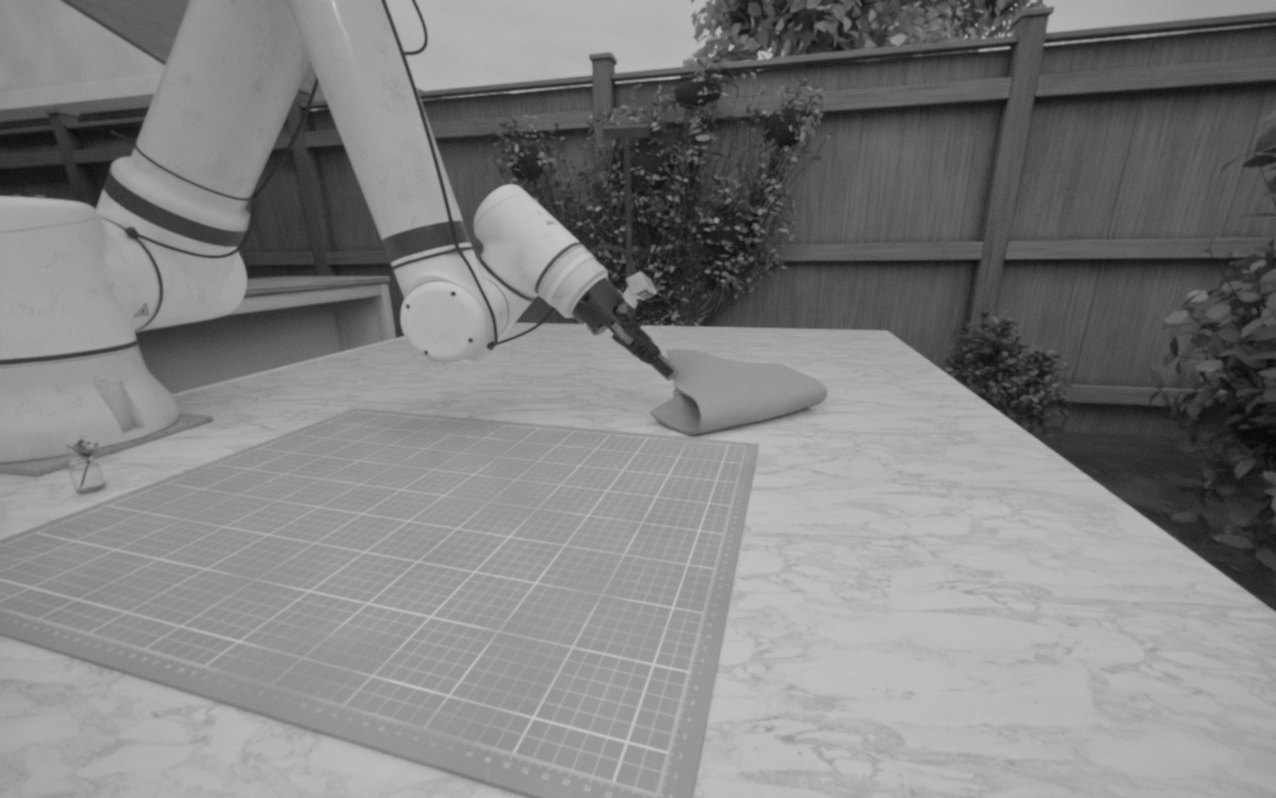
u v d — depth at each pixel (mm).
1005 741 249
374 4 545
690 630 319
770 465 565
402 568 386
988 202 2227
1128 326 2271
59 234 582
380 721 261
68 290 592
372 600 351
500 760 240
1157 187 2111
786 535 428
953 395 813
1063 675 286
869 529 435
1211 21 1892
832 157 2345
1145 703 268
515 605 344
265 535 434
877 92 2180
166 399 697
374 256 2951
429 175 588
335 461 585
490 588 362
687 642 310
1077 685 280
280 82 695
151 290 692
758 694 277
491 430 678
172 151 674
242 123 690
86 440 606
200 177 697
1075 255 2184
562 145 2603
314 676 289
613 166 2373
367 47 541
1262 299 1203
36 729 263
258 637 319
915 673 289
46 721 267
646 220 2413
